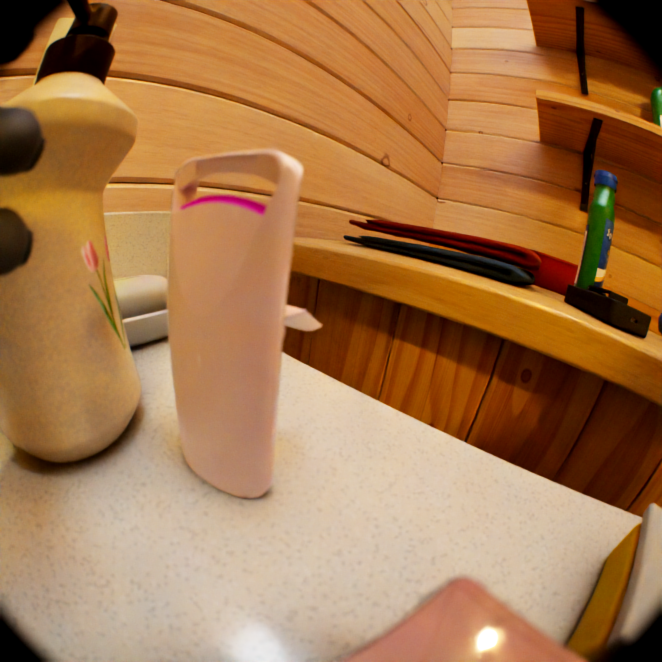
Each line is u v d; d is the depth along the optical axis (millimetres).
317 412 144
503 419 245
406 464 115
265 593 58
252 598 56
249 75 271
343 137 442
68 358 69
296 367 185
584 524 76
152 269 275
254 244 61
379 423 142
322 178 444
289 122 352
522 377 228
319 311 362
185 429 88
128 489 77
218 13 188
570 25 262
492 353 243
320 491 97
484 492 101
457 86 663
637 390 134
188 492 85
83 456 78
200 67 221
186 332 73
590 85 386
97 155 60
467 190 761
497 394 246
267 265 63
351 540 79
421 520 88
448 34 570
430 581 65
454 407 276
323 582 64
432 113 651
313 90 353
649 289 461
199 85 234
